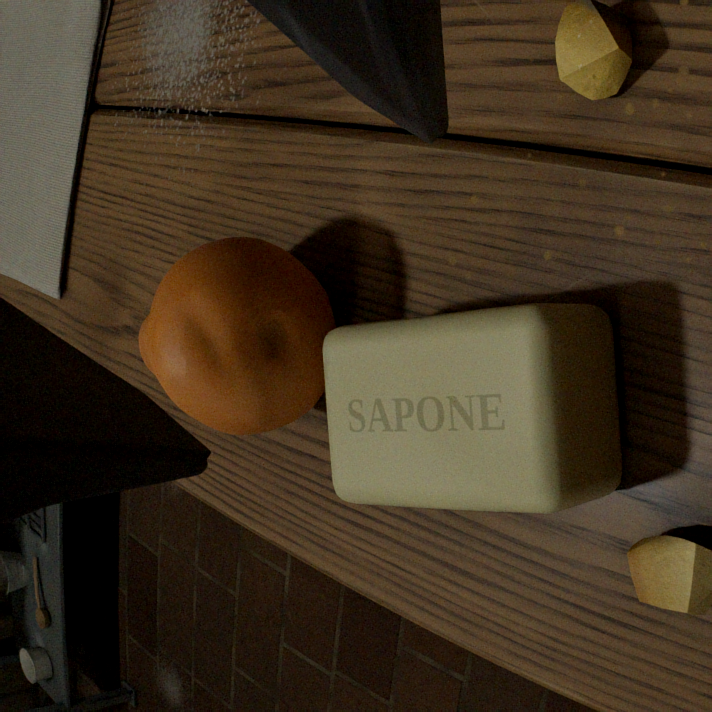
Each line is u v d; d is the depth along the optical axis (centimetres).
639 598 23.9
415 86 8.4
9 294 50.7
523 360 23.2
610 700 26.0
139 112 42.0
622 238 26.2
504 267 28.6
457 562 29.5
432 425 24.9
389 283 31.4
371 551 31.8
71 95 44.8
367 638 150.4
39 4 47.7
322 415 33.2
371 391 26.3
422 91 8.5
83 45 44.1
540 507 23.1
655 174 25.8
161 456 8.0
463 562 29.4
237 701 173.5
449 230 29.9
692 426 24.8
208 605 177.9
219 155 37.3
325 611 156.5
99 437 6.9
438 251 30.1
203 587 178.7
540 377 23.1
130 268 41.4
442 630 29.9
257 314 28.4
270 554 165.1
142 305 40.7
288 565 162.4
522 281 28.2
